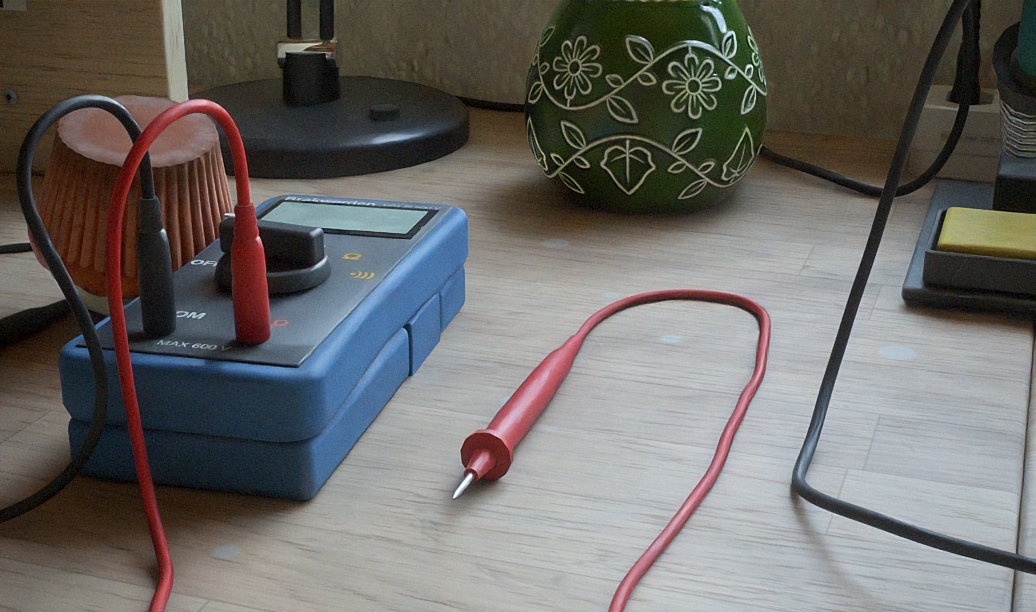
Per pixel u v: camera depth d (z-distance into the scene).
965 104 0.689
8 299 0.581
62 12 0.710
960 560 0.394
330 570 0.390
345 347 0.436
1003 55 0.600
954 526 0.411
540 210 0.691
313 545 0.402
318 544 0.403
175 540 0.405
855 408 0.485
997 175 0.640
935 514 0.418
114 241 0.379
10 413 0.482
